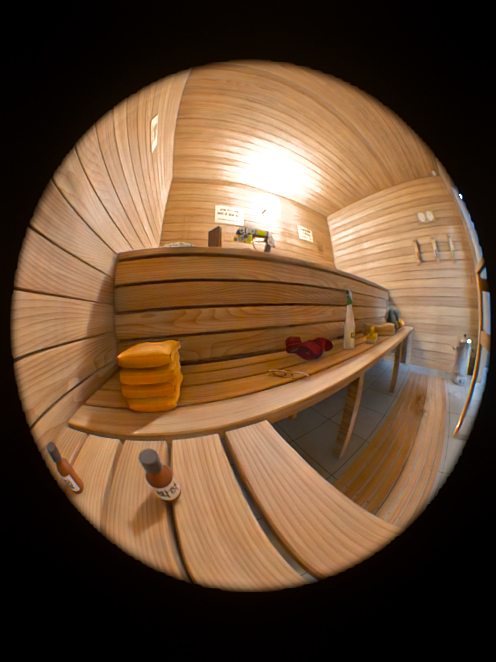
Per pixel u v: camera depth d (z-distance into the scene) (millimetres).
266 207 1596
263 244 1738
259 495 105
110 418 182
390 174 697
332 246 2267
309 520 63
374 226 1428
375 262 1567
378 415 658
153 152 422
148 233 836
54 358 102
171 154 800
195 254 585
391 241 1240
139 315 489
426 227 640
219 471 140
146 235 798
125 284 457
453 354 481
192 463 147
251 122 623
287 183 1542
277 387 377
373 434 530
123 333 461
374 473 302
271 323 719
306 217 2021
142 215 635
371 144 456
